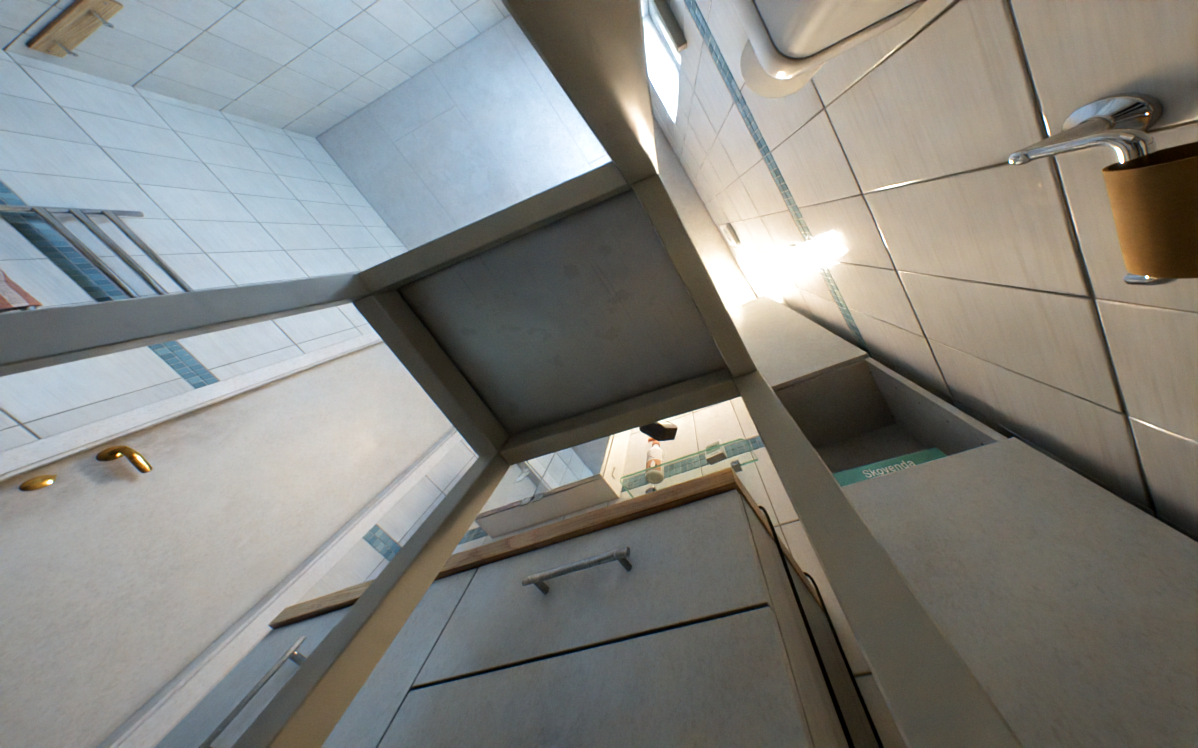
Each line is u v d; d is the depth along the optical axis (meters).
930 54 0.301
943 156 0.346
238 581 0.916
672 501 0.475
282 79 1.504
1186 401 0.270
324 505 1.156
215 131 1.452
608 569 0.425
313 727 0.175
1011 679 0.266
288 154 1.714
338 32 1.412
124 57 1.173
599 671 0.322
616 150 0.180
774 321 1.189
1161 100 0.196
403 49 1.628
